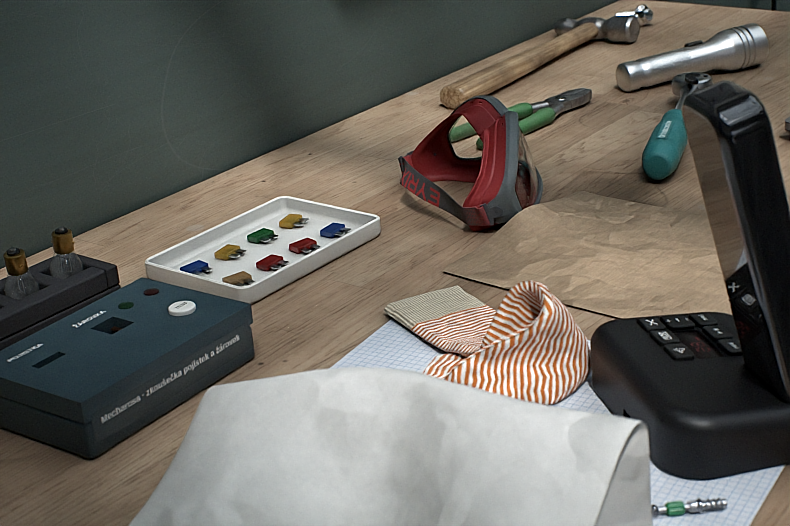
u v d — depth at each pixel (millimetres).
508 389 832
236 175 1278
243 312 909
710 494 736
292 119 1361
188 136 1256
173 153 1245
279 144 1353
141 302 929
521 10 1639
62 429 824
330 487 711
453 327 929
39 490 795
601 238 1067
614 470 653
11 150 1107
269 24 1311
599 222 1097
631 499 661
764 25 1625
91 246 1141
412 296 1001
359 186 1224
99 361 852
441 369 874
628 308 950
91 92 1160
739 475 751
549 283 1000
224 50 1271
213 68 1264
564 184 1188
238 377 905
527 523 624
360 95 1435
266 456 725
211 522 712
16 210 1122
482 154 1100
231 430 745
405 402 710
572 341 845
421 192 1132
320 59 1376
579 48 1595
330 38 1382
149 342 871
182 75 1236
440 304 964
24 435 852
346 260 1072
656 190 1158
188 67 1240
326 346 937
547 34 1666
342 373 737
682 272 1000
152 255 1113
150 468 808
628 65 1410
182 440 835
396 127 1374
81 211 1175
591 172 1211
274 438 733
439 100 1448
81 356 860
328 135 1367
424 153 1214
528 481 636
